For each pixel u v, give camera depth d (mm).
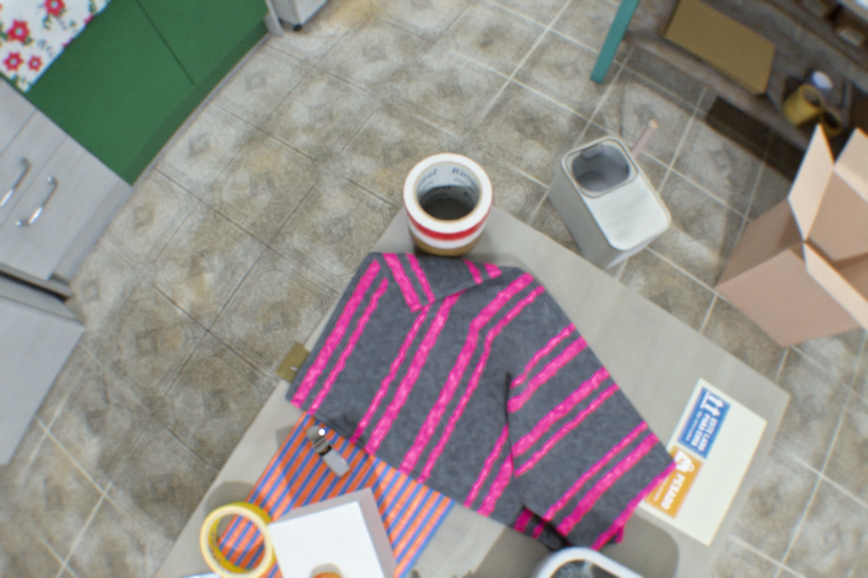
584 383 547
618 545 498
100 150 1251
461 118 1573
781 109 1331
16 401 1182
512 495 515
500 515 509
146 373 1361
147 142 1412
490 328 545
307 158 1545
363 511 442
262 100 1619
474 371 555
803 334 1202
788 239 1051
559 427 534
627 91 1600
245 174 1537
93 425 1316
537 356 556
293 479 526
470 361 558
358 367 559
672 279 1406
